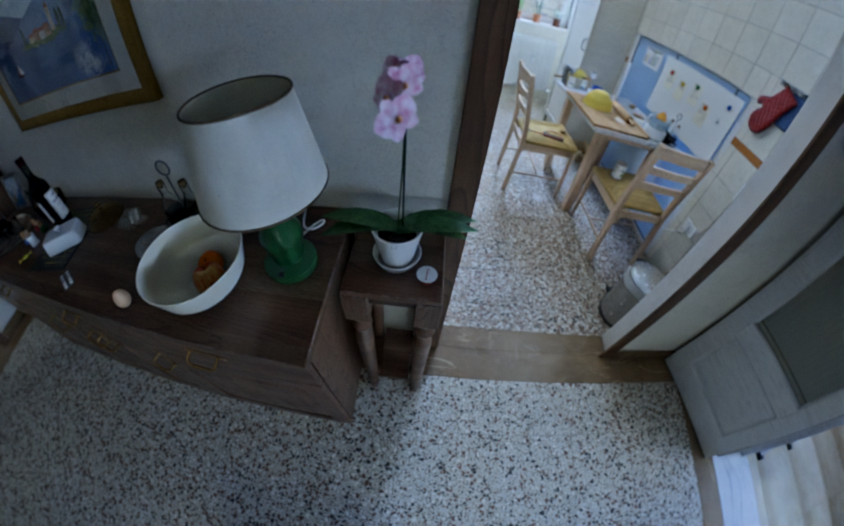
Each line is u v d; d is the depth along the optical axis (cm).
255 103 47.9
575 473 109.7
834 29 44.1
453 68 51.8
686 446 112.6
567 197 212.9
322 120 62.6
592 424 123.6
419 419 125.0
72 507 72.9
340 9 44.1
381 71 53.4
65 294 56.7
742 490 92.5
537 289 172.8
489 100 55.0
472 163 67.1
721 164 125.7
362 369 138.1
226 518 90.0
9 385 96.9
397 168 71.5
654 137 157.3
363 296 69.2
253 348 55.0
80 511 73.3
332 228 68.1
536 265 184.4
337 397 85.7
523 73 174.5
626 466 109.8
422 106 58.7
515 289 172.0
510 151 272.3
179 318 57.2
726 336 105.0
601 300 166.7
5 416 85.3
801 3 54.5
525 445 118.5
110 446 96.7
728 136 119.0
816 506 72.7
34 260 62.5
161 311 57.7
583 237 203.9
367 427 121.4
